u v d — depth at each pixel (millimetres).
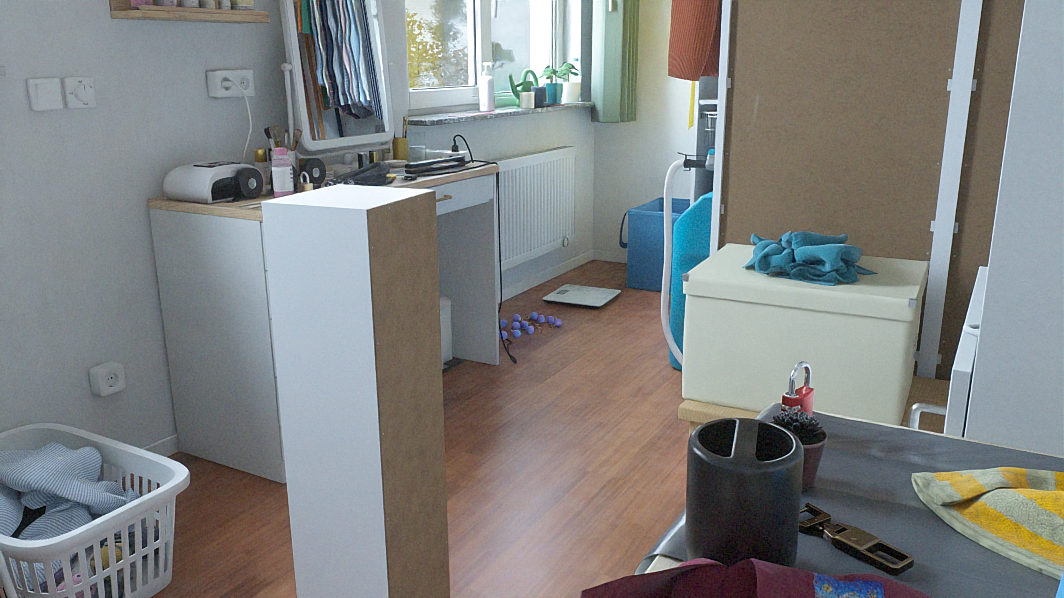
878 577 582
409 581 1529
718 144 1994
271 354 2262
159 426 2510
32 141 2084
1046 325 806
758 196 1988
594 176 4855
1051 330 805
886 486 760
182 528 2147
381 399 1382
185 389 2478
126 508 1723
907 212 1838
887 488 757
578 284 4426
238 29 2577
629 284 4342
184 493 2320
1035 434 832
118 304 2343
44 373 2184
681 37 1985
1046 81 761
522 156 3956
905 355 1519
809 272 1611
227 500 2282
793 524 595
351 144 2859
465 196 2928
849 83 1835
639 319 3830
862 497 740
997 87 1702
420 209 1436
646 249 4249
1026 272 804
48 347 2185
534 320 3825
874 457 811
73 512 1846
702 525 600
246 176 2325
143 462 1956
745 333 1644
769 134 1942
